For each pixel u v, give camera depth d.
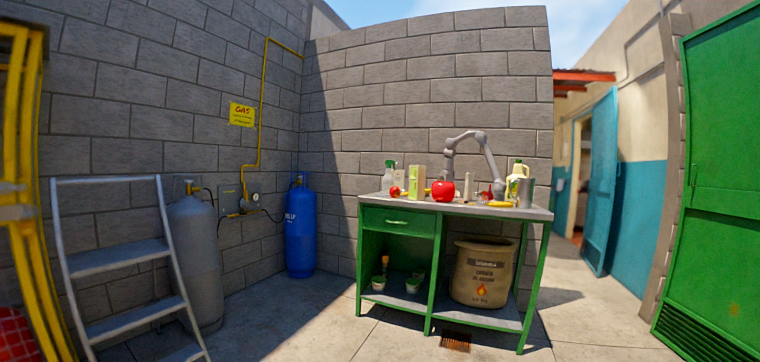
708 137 0.764
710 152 0.756
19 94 0.513
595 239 2.236
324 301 1.762
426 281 1.797
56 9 0.560
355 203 2.126
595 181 2.394
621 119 1.964
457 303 1.463
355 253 2.160
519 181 1.199
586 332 1.216
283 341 1.266
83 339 0.493
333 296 1.846
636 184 1.714
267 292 1.814
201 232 1.164
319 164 2.269
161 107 1.164
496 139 1.599
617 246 1.946
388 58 1.904
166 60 1.136
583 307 1.510
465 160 1.706
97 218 0.890
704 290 0.719
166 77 1.159
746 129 0.523
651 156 1.495
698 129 0.829
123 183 1.010
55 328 0.451
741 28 0.436
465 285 1.398
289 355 1.157
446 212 1.288
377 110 1.980
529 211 1.098
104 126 0.892
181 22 1.162
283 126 2.148
